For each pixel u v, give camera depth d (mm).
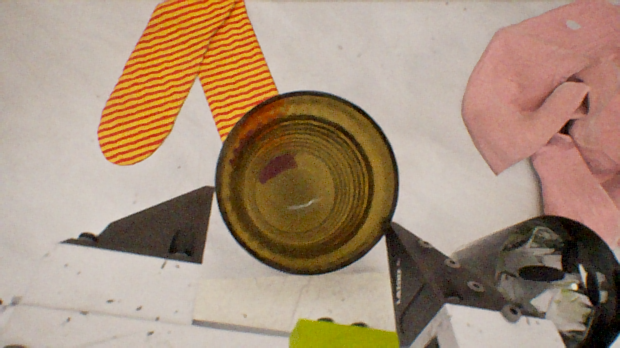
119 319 117
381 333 124
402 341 178
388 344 123
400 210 368
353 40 401
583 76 367
